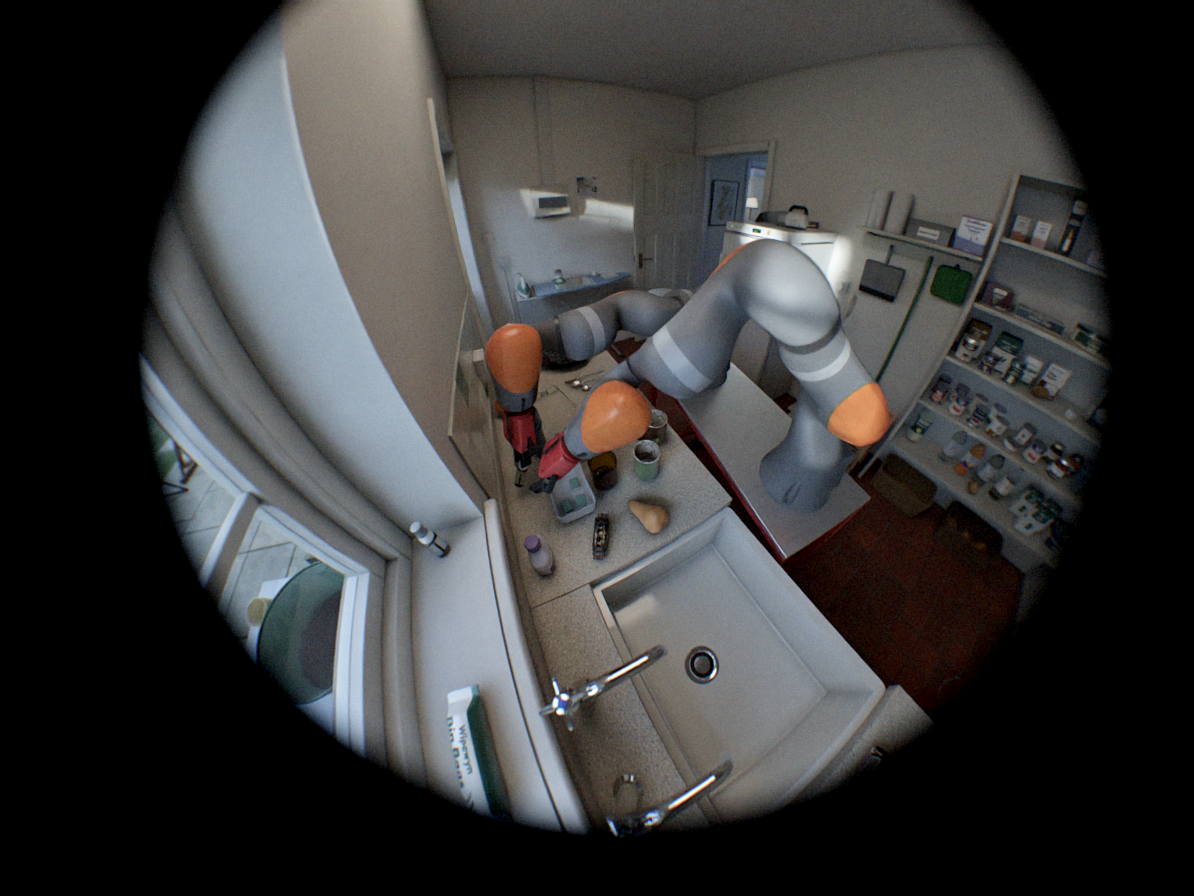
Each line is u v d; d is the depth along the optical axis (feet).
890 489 4.392
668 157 7.619
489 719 0.700
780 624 1.761
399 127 1.514
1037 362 2.202
